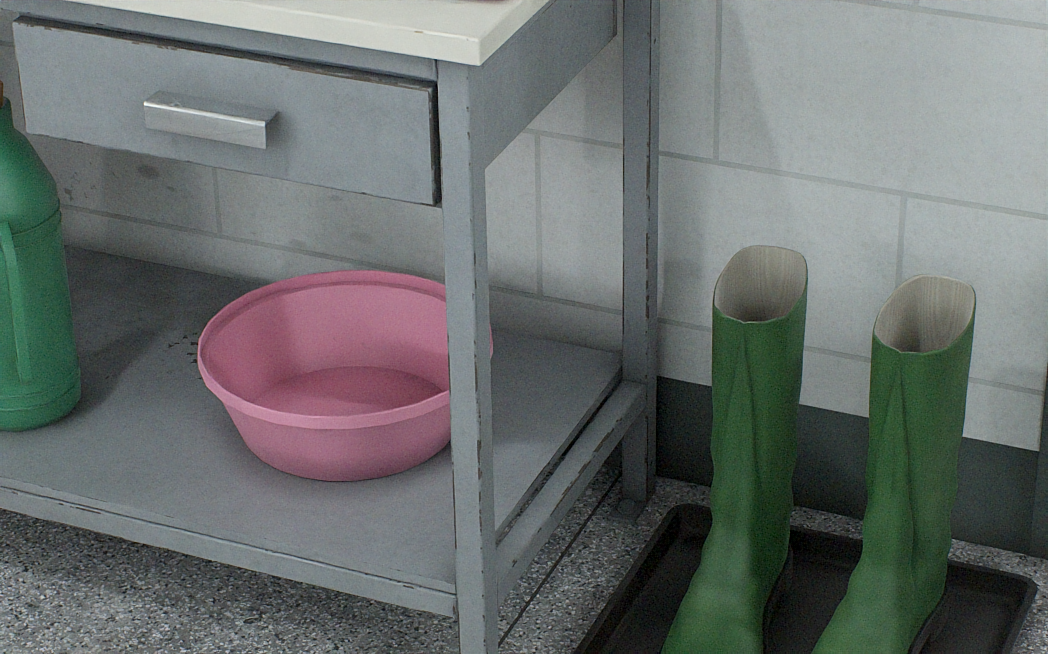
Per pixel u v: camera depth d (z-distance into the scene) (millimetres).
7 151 2531
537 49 2359
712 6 2568
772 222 2658
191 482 2566
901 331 2498
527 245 2795
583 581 2698
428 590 2422
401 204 2837
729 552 2550
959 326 2488
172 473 2581
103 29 2280
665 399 2817
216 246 2971
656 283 2705
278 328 2717
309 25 2147
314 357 2740
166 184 2957
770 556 2591
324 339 2740
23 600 2688
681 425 2825
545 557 2737
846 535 2762
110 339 2819
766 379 2474
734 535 2551
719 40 2583
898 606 2494
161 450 2619
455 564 2434
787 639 2598
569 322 2821
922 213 2583
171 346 2803
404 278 2727
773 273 2549
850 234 2628
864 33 2515
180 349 2797
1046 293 2569
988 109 2501
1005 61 2470
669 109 2644
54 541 2781
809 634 2605
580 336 2824
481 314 2257
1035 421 2644
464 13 2134
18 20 2301
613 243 2749
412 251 2861
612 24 2534
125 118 2301
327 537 2477
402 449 2544
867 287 2649
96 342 2814
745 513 2534
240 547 2493
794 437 2557
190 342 2810
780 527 2600
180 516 2514
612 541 2761
